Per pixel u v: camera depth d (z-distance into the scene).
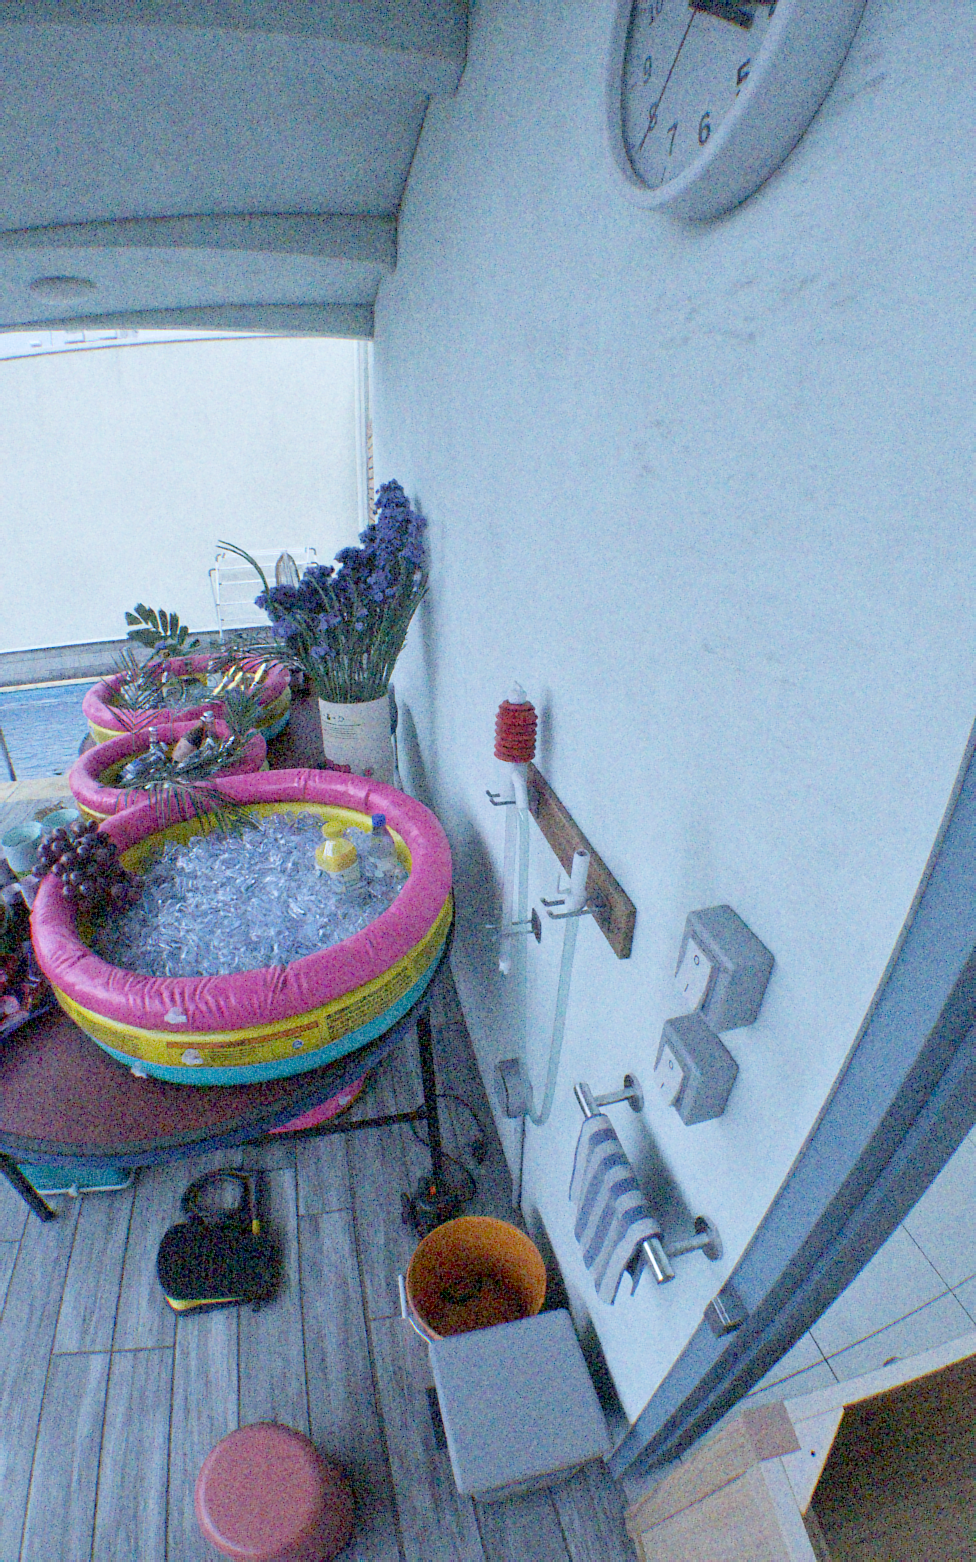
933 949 0.302
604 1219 0.618
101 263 2.182
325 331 3.299
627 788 0.659
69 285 2.287
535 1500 0.893
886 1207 0.437
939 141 0.205
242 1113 0.940
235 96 1.186
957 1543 0.431
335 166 1.633
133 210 1.748
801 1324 0.571
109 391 4.604
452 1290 1.287
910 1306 1.192
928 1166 0.420
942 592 0.271
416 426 1.908
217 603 5.683
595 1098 0.687
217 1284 1.187
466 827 1.652
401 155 1.589
